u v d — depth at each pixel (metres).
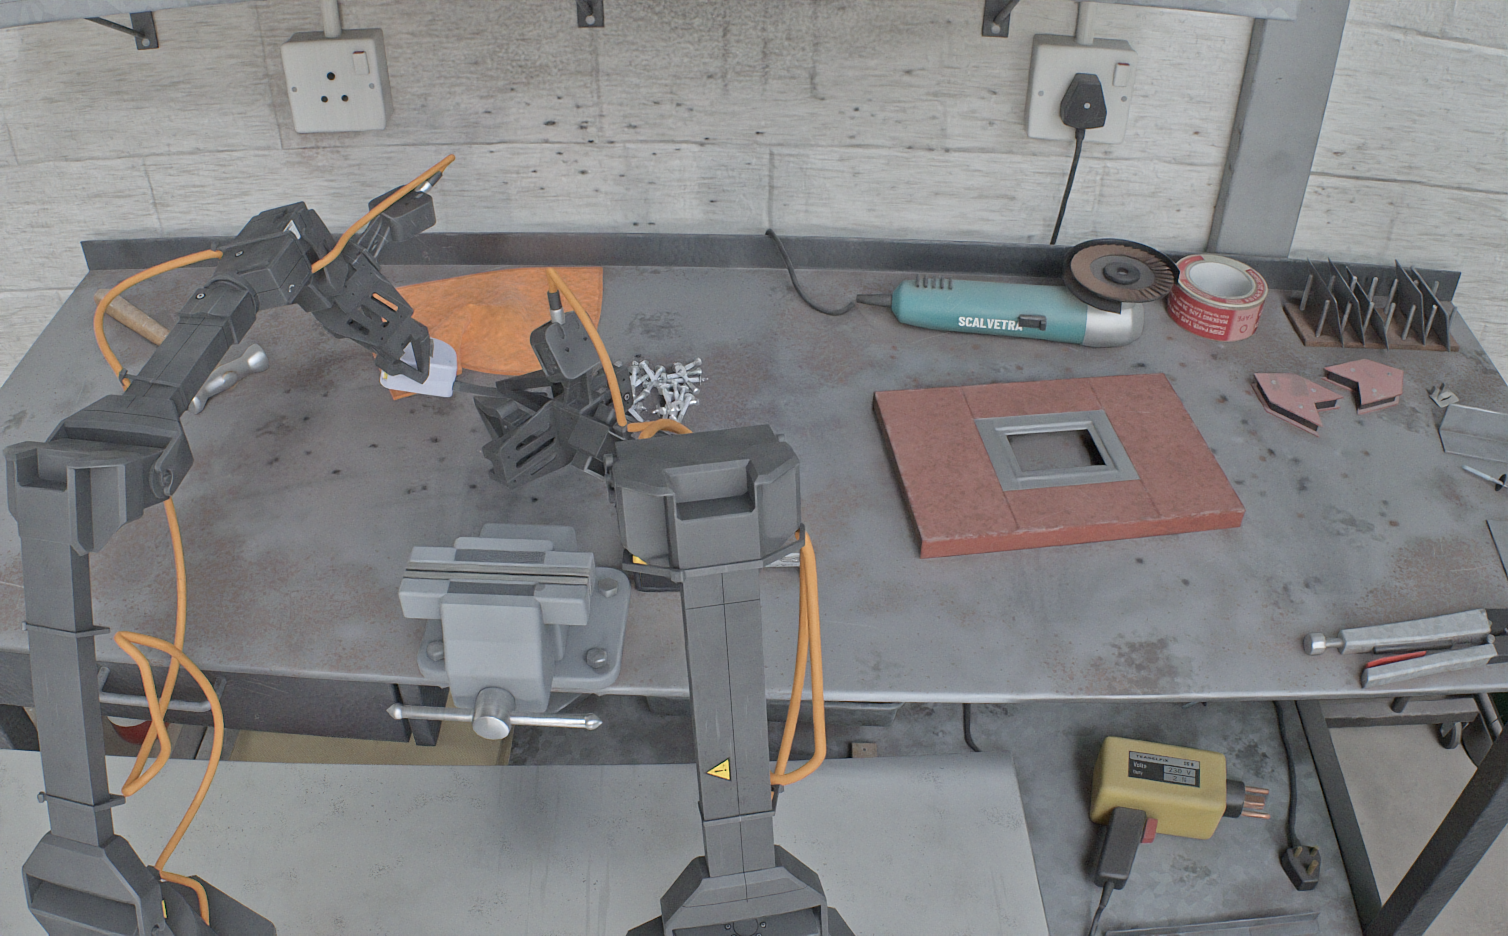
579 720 0.920
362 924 0.897
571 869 0.944
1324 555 1.129
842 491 1.195
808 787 1.008
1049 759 1.721
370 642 1.040
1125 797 1.578
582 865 0.947
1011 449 1.210
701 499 0.660
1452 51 1.314
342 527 1.148
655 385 1.302
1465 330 1.438
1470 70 1.328
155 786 0.983
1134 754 1.620
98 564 1.101
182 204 1.504
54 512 0.688
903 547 1.137
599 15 1.339
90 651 0.718
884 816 0.986
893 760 1.029
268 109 1.421
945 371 1.346
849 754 1.730
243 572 1.100
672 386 1.299
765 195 1.492
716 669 0.675
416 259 1.503
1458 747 1.977
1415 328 1.405
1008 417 1.246
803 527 0.697
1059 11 1.326
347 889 0.920
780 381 1.328
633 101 1.415
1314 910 1.512
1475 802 1.237
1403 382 1.347
